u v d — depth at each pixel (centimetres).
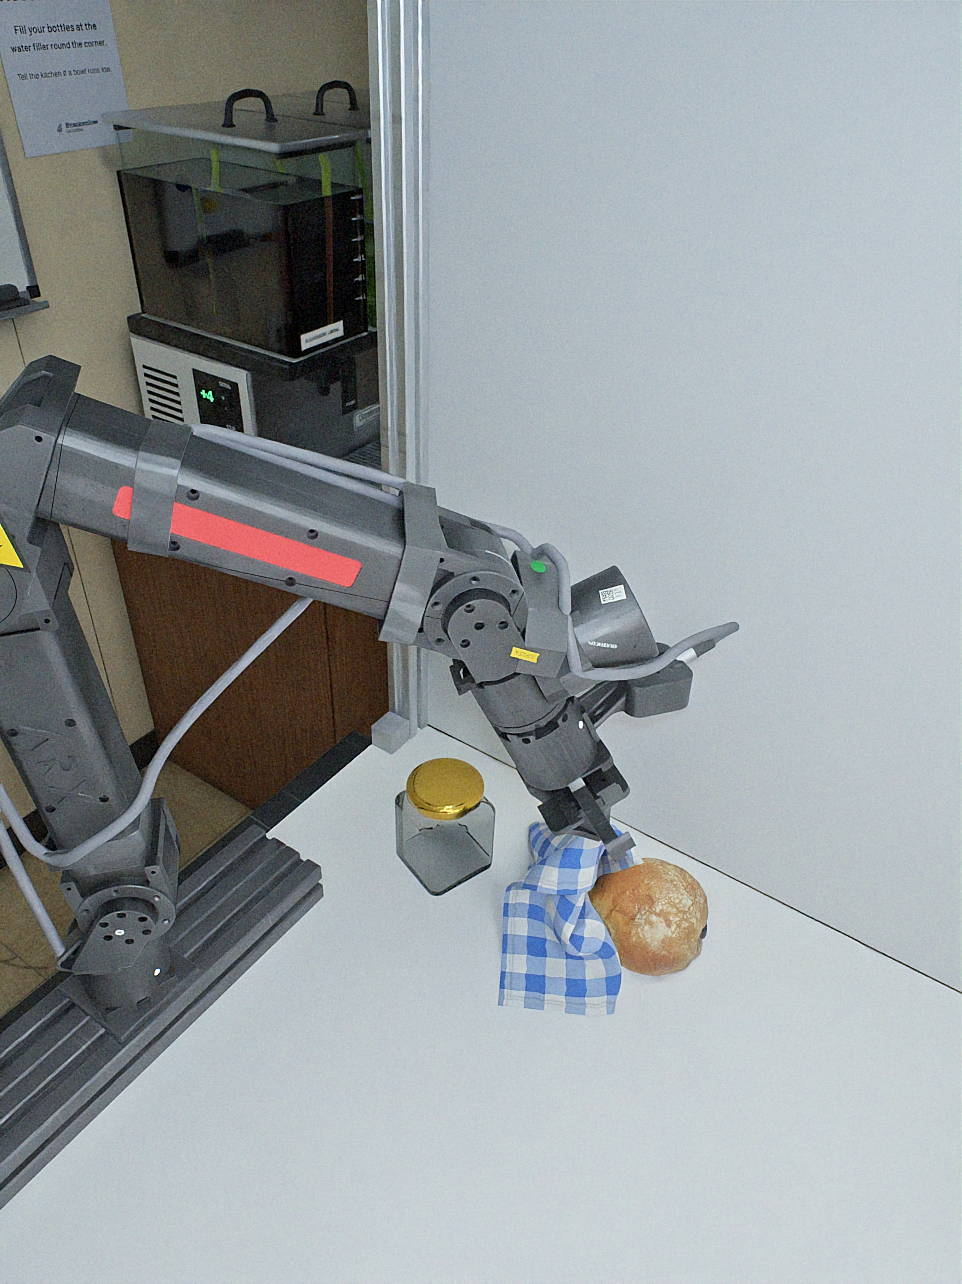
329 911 78.1
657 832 85.4
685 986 73.7
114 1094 64.3
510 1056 68.4
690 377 62.2
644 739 80.7
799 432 59.8
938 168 48.7
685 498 66.9
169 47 158.4
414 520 49.8
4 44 136.4
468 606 50.0
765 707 71.7
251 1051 67.9
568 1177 61.8
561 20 56.0
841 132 50.5
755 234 55.5
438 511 52.5
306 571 47.6
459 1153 62.7
